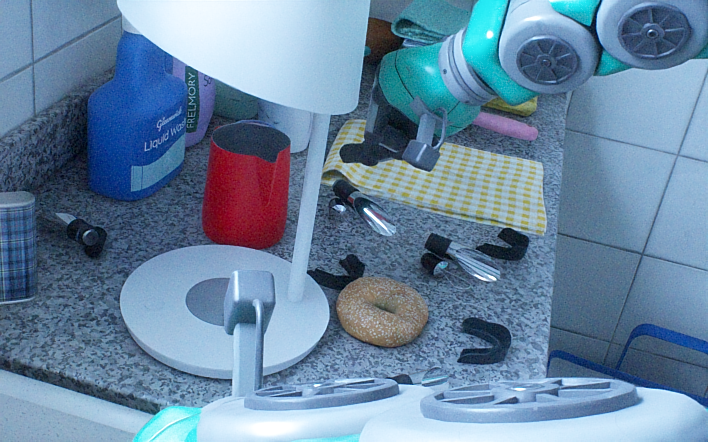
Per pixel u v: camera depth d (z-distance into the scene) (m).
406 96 0.706
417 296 0.835
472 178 1.123
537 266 0.965
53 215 0.857
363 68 1.426
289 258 0.904
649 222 1.573
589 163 1.551
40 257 0.841
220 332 0.756
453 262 0.914
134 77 0.917
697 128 1.478
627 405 0.172
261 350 0.343
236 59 0.588
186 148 1.085
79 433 0.689
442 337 0.826
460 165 1.151
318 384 0.244
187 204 0.968
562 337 1.721
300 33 0.598
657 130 1.496
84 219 0.910
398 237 0.974
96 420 0.678
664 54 0.583
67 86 1.004
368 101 1.306
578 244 1.625
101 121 0.913
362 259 0.924
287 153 0.888
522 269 0.955
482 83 0.672
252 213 0.882
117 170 0.934
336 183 0.991
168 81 0.963
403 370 0.775
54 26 0.945
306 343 0.762
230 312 0.358
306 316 0.796
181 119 0.987
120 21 1.095
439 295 0.887
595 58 0.609
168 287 0.800
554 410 0.164
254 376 0.344
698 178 1.516
